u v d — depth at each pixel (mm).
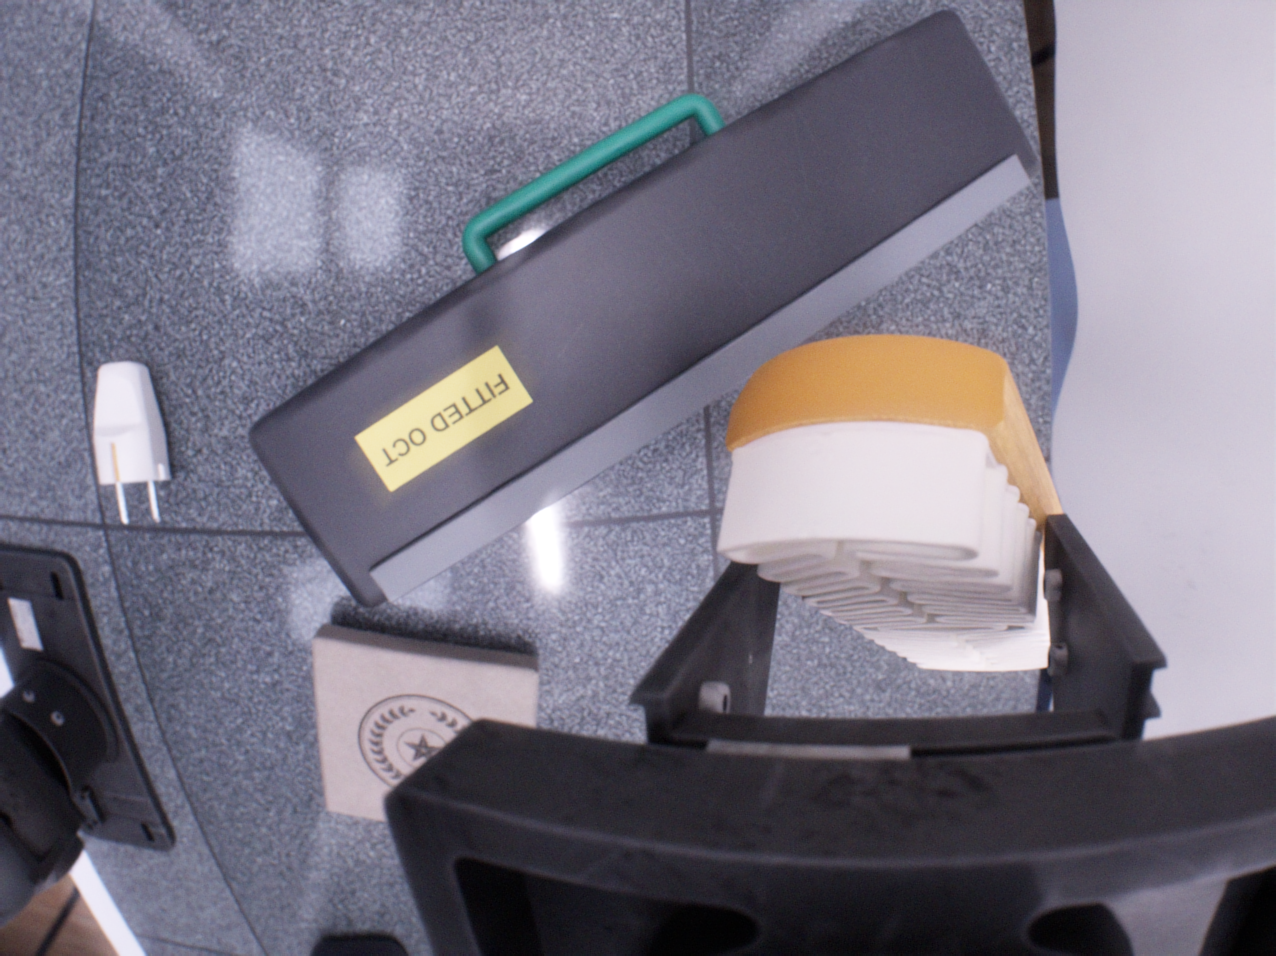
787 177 285
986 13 394
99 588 272
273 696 295
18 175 265
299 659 301
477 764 67
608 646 339
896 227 296
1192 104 301
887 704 375
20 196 265
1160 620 332
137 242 286
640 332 271
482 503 252
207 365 295
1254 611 266
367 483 246
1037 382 398
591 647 337
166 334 290
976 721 80
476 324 257
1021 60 399
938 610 141
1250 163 272
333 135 313
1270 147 260
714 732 82
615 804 61
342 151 314
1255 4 260
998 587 123
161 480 286
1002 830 53
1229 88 279
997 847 51
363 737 282
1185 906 56
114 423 258
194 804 276
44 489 266
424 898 60
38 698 219
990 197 302
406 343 251
